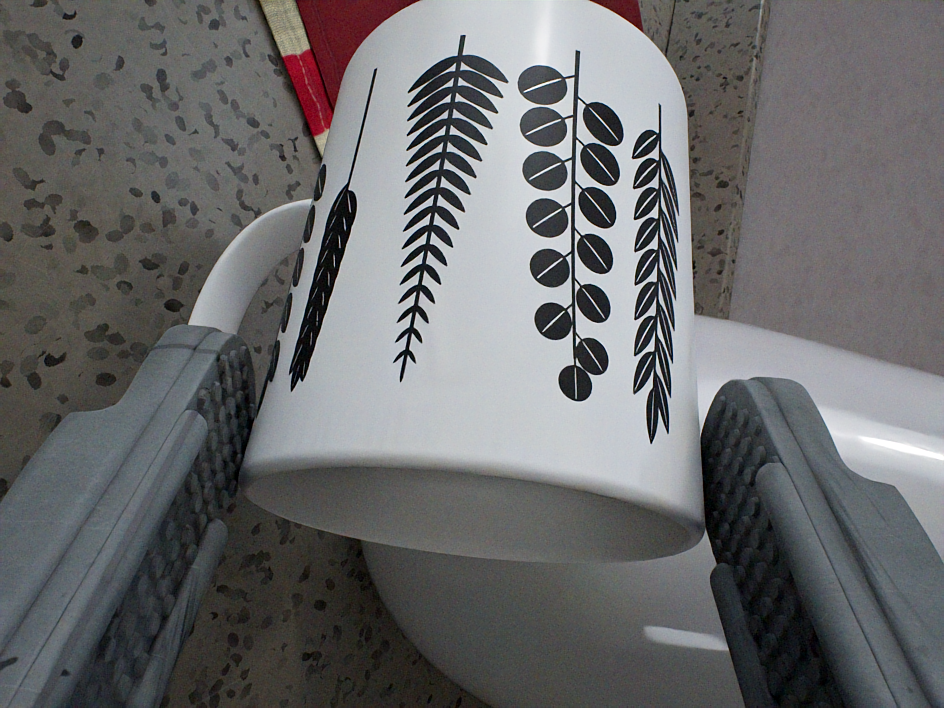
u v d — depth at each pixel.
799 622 0.084
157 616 0.087
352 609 0.249
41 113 0.165
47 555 0.070
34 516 0.074
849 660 0.070
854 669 0.069
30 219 0.164
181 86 0.193
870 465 0.147
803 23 0.414
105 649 0.074
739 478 0.106
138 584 0.081
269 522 0.220
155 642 0.088
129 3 0.181
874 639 0.071
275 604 0.222
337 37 0.231
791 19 0.420
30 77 0.163
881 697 0.066
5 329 0.161
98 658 0.074
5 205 0.160
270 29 0.215
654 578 0.155
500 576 0.175
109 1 0.177
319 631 0.237
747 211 0.399
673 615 0.153
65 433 0.085
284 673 0.226
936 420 0.151
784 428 0.098
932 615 0.073
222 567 0.207
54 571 0.070
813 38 0.407
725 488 0.109
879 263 0.347
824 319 0.355
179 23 0.191
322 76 0.227
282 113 0.219
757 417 0.101
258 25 0.211
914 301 0.332
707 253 0.385
